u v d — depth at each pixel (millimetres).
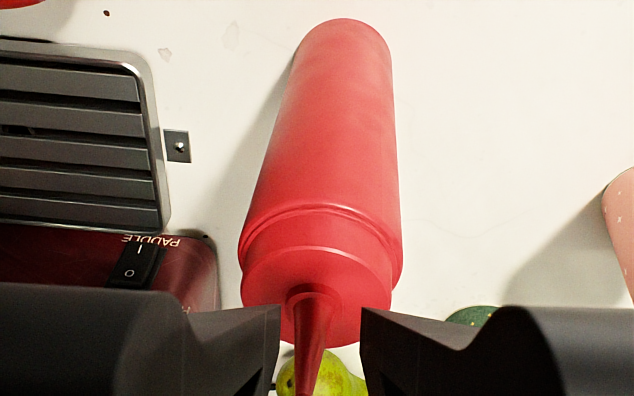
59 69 290
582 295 388
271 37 289
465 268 381
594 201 338
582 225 350
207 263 363
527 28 277
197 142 334
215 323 76
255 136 328
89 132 312
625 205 305
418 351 74
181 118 324
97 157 323
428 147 323
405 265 384
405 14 277
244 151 335
